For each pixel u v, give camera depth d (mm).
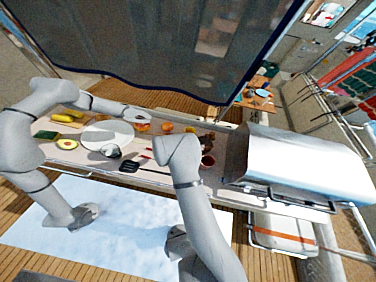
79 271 974
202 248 129
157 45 502
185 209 152
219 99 652
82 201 545
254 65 488
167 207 576
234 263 132
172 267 463
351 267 1801
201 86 619
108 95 2221
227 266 127
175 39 487
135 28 446
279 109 1909
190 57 535
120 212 540
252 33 391
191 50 510
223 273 124
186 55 533
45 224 395
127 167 650
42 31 531
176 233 489
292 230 1049
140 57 538
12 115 234
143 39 478
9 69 1292
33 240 455
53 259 992
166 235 515
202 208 149
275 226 1050
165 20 434
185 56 538
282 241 993
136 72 606
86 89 2235
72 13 483
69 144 643
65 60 643
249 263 1139
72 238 472
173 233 506
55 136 681
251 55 450
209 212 150
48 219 398
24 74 1410
